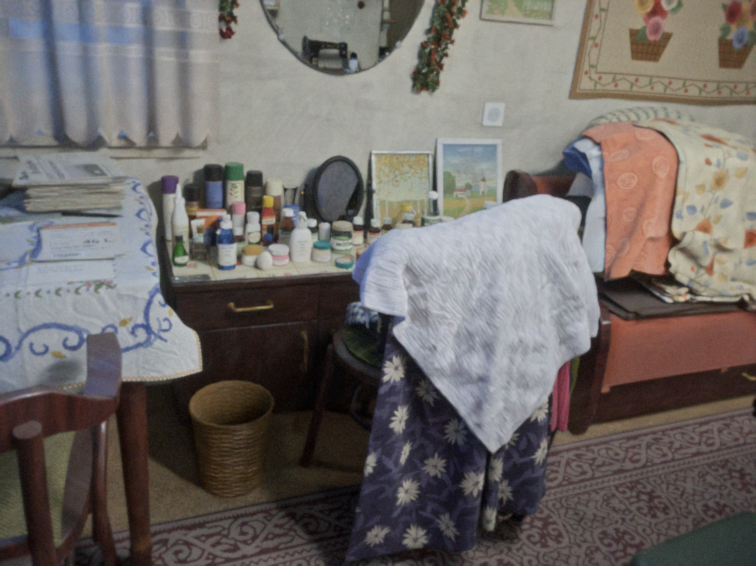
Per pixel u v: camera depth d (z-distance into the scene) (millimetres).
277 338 1923
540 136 2486
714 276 2087
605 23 2387
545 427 1531
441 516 1558
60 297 1156
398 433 1453
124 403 1325
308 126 2138
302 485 1869
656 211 1930
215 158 2068
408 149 2303
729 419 2377
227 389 1877
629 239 1953
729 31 2608
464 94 2301
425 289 1298
